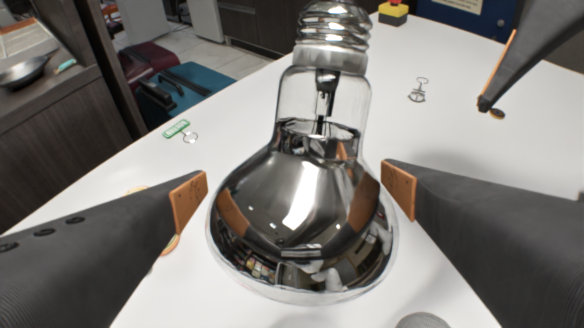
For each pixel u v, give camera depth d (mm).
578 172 389
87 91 512
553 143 443
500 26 1145
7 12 956
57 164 521
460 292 289
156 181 440
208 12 2543
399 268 319
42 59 527
